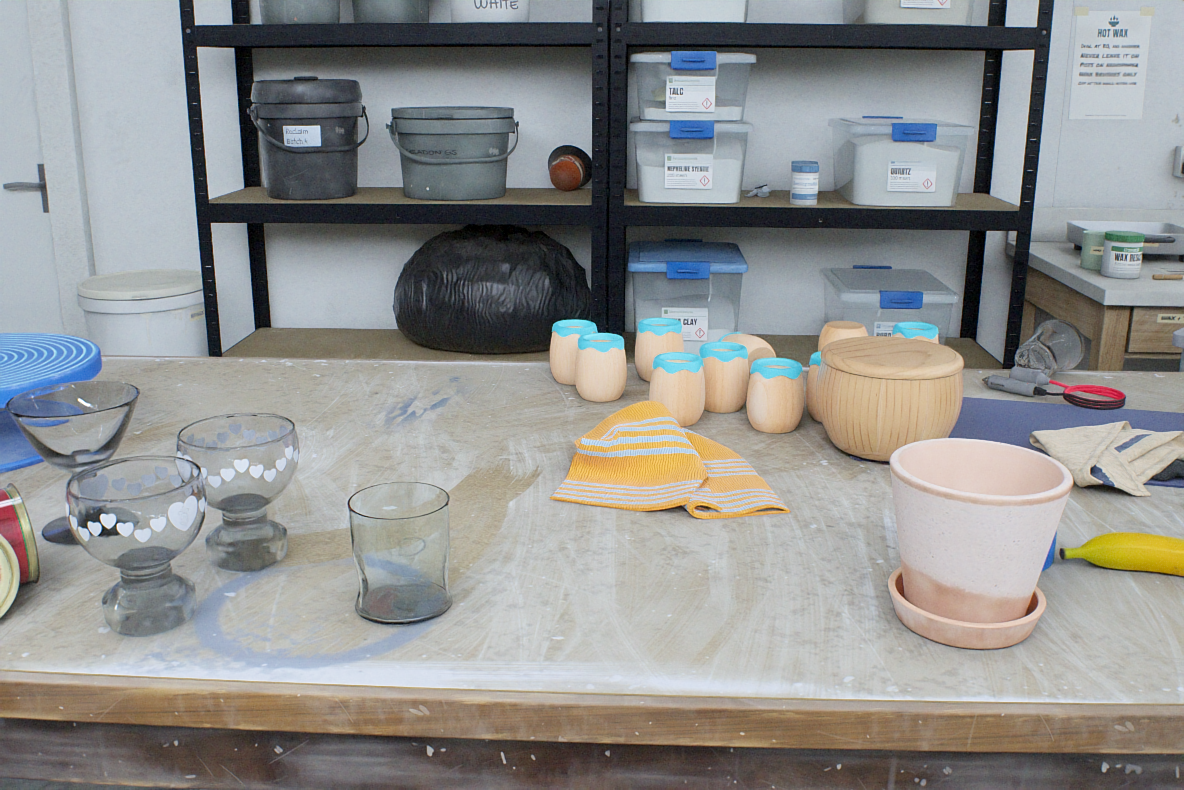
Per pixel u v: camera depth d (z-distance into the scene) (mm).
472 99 3214
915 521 853
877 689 806
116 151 3306
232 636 877
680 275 2881
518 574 989
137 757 848
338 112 2883
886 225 2815
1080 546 1046
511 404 1483
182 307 3064
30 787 1562
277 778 846
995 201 2979
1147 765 807
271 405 1475
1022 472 909
